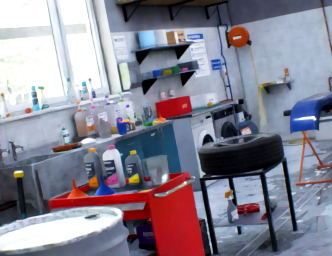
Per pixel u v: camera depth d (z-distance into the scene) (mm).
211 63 9317
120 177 3504
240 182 7308
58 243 2181
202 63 9057
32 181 4899
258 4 9859
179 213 3255
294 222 4805
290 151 8877
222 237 5075
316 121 5994
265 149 4403
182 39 8097
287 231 4851
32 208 5674
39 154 5772
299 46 9647
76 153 5353
